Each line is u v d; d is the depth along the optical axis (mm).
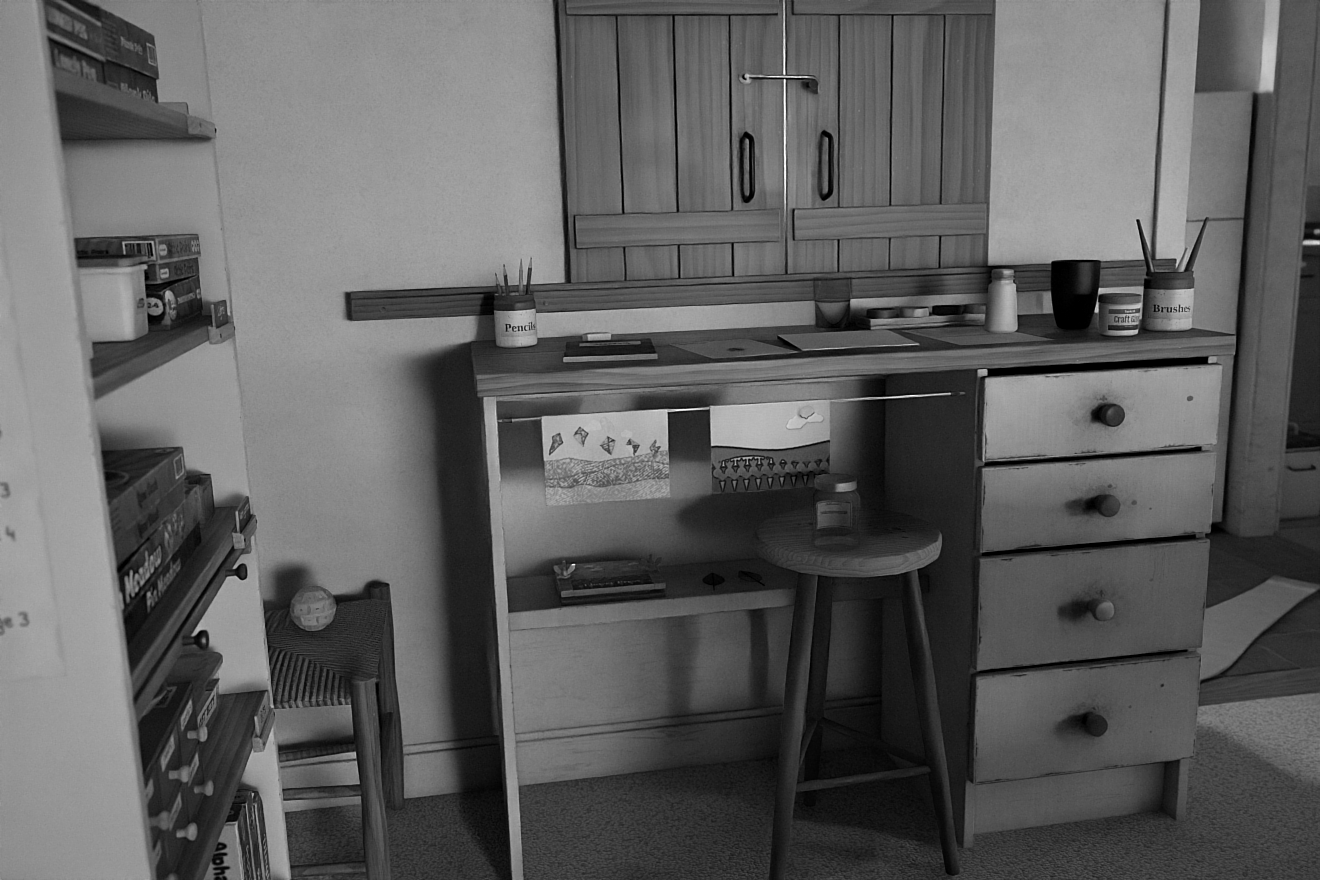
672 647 2293
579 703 2281
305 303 2040
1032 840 2034
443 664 2215
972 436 1870
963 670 1963
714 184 2097
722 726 2328
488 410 1713
